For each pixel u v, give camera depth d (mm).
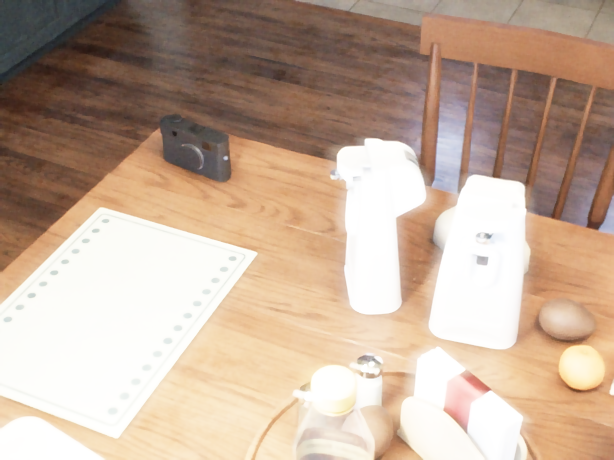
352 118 3238
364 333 1367
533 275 1466
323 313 1399
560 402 1268
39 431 1216
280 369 1313
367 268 1348
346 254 1447
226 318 1391
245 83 3420
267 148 1736
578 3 3932
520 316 1395
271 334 1365
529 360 1327
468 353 1337
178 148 1665
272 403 1265
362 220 1310
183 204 1604
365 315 1396
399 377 1248
